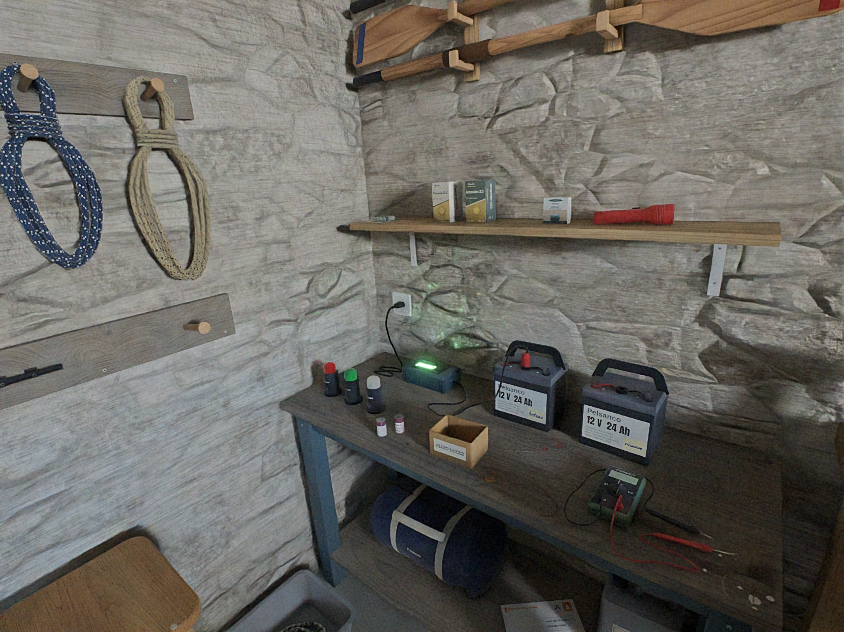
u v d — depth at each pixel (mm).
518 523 951
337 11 1359
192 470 1207
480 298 1397
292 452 1483
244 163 1196
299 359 1448
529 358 1143
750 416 1009
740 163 892
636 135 997
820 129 802
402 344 1682
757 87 841
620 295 1121
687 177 958
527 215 1219
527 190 1199
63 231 902
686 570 722
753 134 866
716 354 1019
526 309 1304
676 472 960
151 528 1139
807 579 1024
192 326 1072
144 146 944
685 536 790
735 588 684
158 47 988
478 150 1257
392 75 1276
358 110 1488
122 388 1037
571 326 1229
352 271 1580
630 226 930
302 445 1436
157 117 992
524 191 1205
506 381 1174
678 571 722
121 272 1000
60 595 883
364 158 1539
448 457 1047
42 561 953
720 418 1052
